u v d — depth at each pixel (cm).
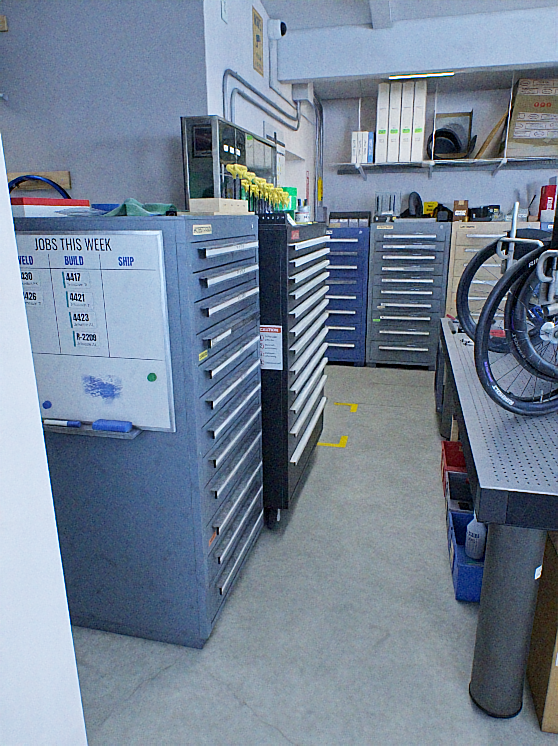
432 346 533.7
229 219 189.1
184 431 171.4
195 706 173.6
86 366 172.0
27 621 32.8
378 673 185.5
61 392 177.0
